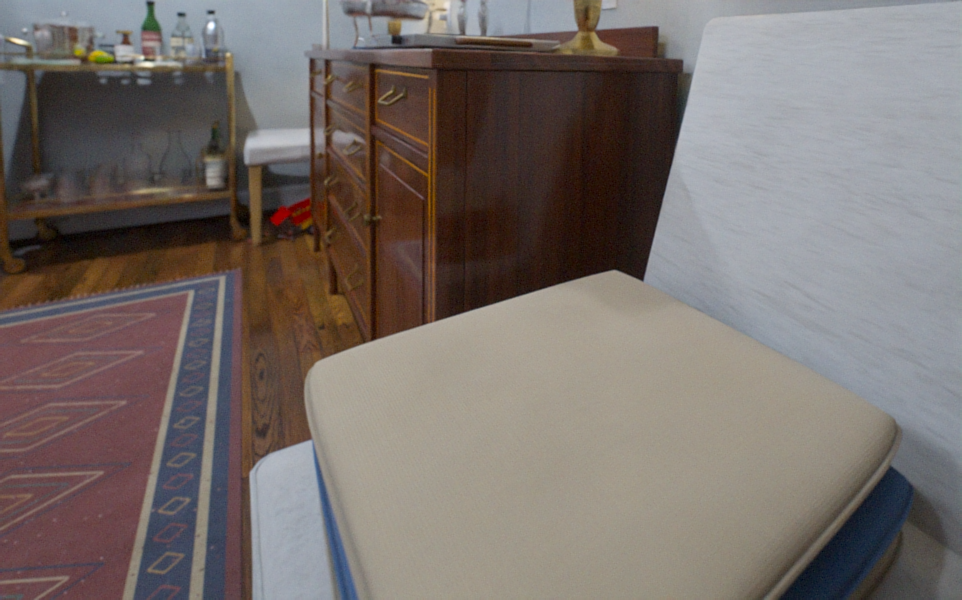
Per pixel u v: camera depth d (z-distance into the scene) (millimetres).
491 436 377
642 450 368
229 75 2260
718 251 679
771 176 645
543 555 288
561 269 899
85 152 2347
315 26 2848
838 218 567
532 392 428
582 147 904
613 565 284
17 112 2211
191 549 886
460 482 336
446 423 389
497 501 322
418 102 864
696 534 306
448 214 769
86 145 2347
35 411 1207
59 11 2260
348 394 425
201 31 2361
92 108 2348
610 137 939
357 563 297
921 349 480
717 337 527
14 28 2186
